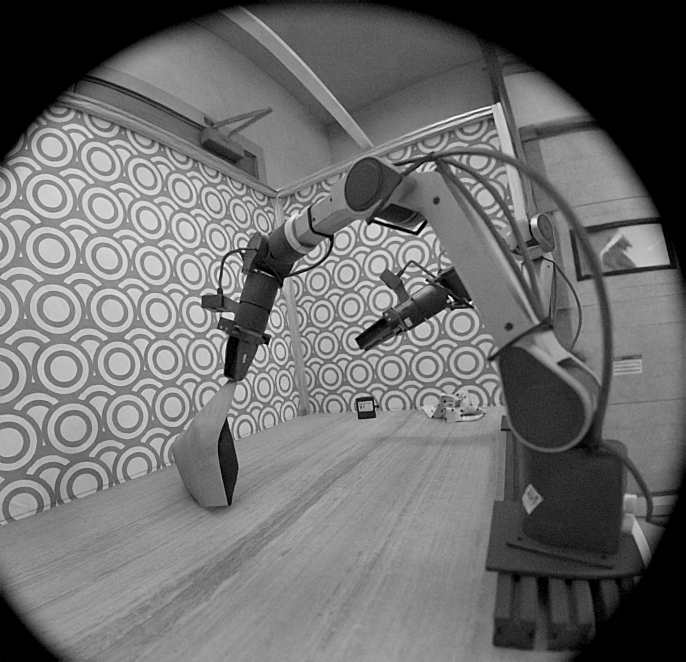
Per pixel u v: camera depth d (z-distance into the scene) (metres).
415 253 1.121
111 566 0.385
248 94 1.595
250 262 0.532
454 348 1.094
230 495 0.539
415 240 1.116
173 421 0.883
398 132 2.047
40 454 0.603
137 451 0.787
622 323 1.512
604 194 1.464
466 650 0.214
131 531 0.483
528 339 0.262
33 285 0.612
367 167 0.333
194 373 0.956
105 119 0.740
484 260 0.279
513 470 0.456
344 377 1.316
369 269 1.212
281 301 1.356
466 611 0.253
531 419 0.250
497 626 0.208
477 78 1.730
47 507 0.601
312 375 1.392
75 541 0.458
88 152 0.710
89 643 0.249
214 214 1.071
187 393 0.929
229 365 0.568
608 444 0.227
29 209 0.601
